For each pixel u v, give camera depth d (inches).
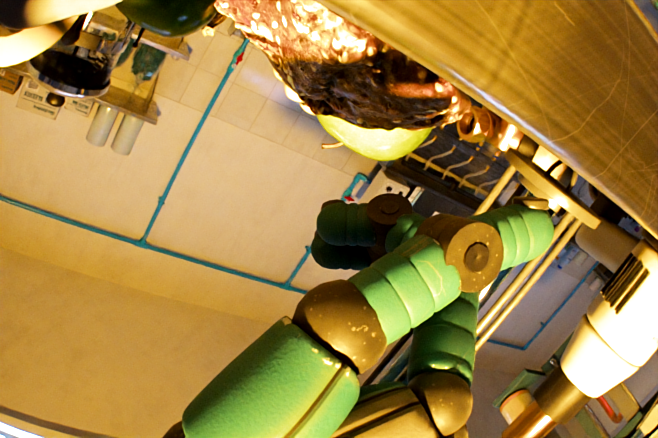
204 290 132.64
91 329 105.92
